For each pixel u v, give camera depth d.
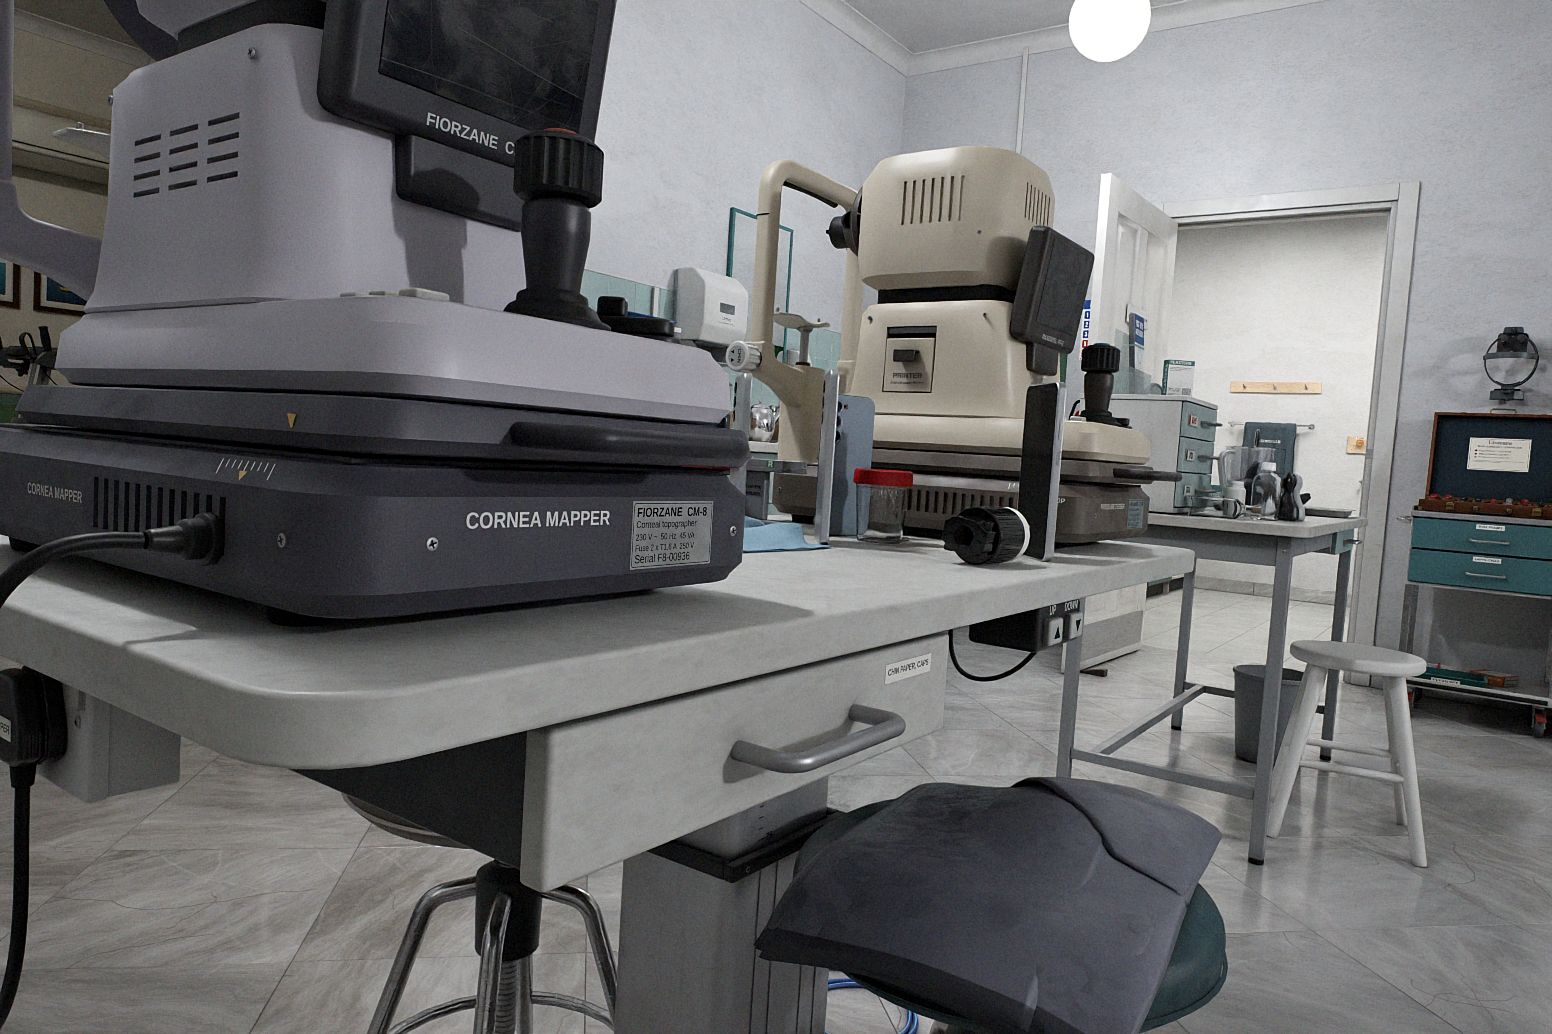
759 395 4.769
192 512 0.428
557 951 1.676
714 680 0.476
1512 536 3.637
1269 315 7.549
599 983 1.585
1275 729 2.233
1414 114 4.250
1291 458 7.403
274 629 0.420
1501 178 4.082
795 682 0.539
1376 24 4.325
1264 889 2.118
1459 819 2.658
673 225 4.202
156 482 0.446
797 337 4.980
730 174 4.472
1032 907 0.695
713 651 0.474
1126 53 3.629
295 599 0.389
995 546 0.862
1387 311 4.304
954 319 1.156
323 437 0.385
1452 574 3.743
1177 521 2.304
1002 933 0.670
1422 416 4.248
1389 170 4.305
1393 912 2.044
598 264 3.881
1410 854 2.378
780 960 0.703
